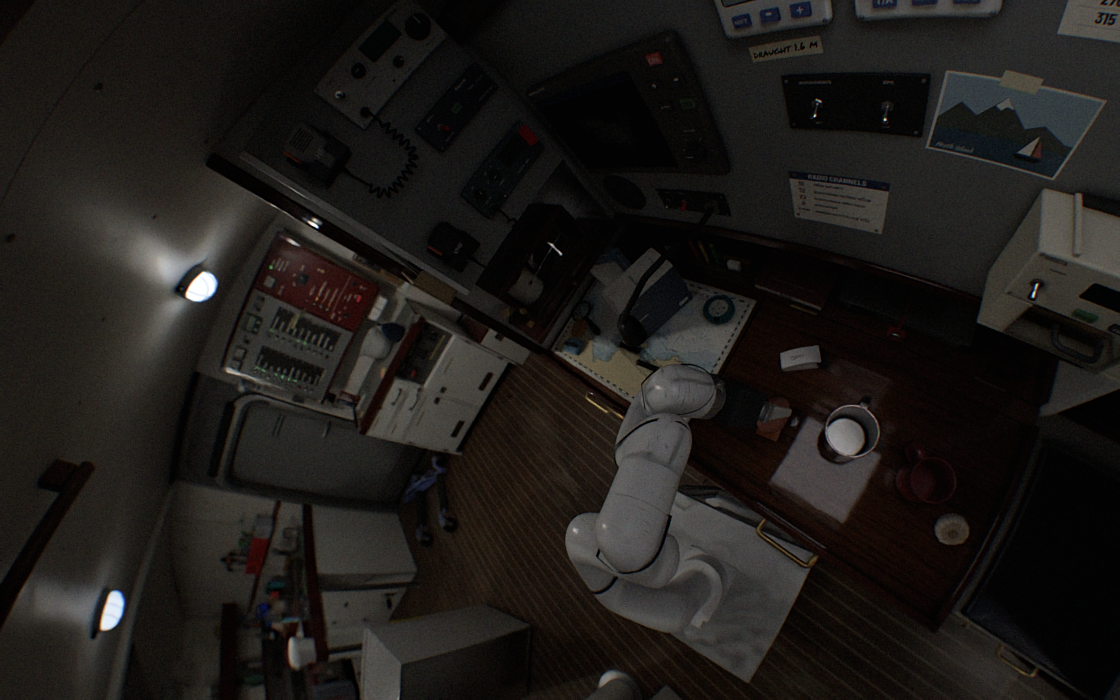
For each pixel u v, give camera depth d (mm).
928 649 605
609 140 550
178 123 249
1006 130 144
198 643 1456
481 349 2281
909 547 399
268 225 1380
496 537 1998
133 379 543
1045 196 145
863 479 499
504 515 2032
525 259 711
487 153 596
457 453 2513
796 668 842
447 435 2380
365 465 2533
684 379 432
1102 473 291
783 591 524
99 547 461
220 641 1497
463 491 2369
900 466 462
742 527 631
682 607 428
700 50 299
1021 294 189
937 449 427
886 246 379
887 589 393
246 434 1760
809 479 565
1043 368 322
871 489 483
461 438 2481
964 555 331
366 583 2040
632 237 1153
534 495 1952
